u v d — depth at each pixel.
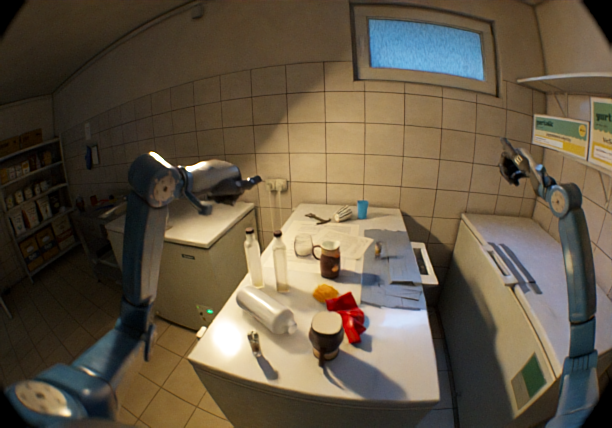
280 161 1.679
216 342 0.631
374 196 1.613
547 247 0.928
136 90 1.730
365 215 1.417
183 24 1.423
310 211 1.570
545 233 1.075
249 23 1.350
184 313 1.563
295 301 0.809
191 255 1.306
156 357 1.363
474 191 1.417
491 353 0.789
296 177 1.695
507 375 0.601
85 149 2.170
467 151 1.340
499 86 1.140
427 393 0.437
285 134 1.601
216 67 1.522
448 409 0.942
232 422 0.746
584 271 0.262
